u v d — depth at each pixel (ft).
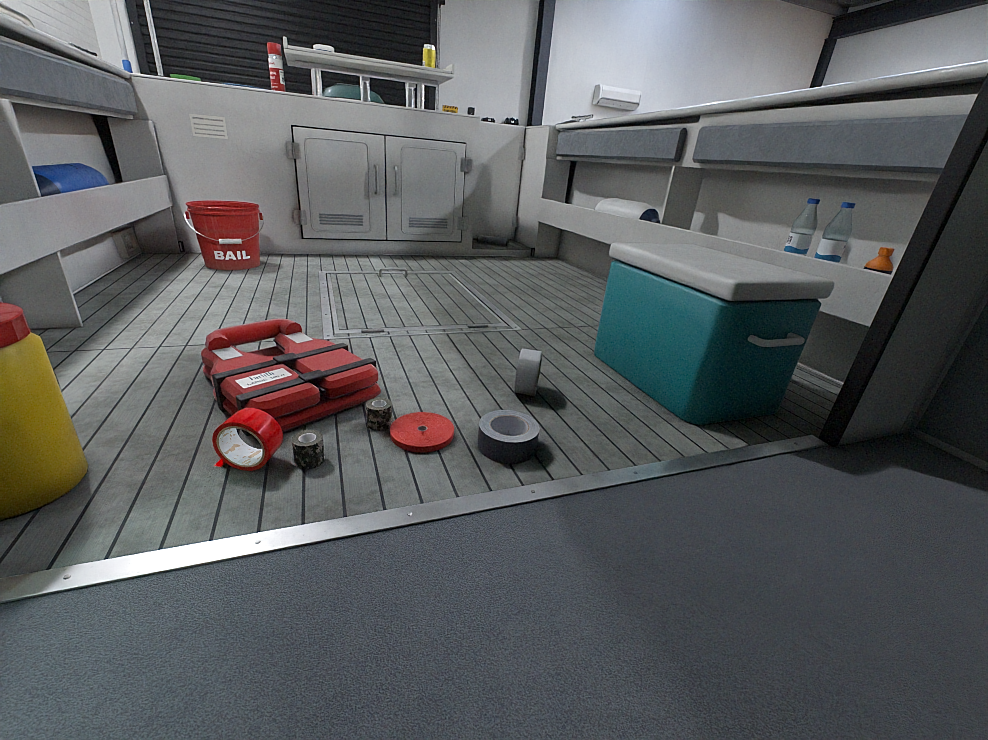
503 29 23.454
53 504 2.262
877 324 3.014
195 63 19.847
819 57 30.363
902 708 1.689
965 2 23.666
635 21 25.470
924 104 3.527
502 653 1.757
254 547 2.105
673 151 5.811
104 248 5.997
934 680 1.797
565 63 25.170
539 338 5.000
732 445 3.284
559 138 8.290
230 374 3.094
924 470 3.186
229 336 3.580
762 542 2.416
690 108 5.565
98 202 4.673
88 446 2.694
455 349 4.518
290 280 6.325
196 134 6.738
